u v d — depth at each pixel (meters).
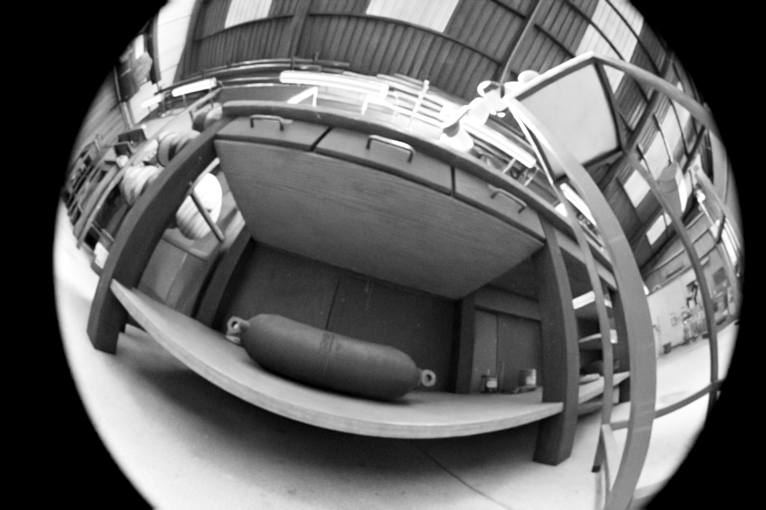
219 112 0.828
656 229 3.467
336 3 1.401
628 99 1.333
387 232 0.678
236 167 0.472
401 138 0.524
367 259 0.858
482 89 0.748
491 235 0.598
